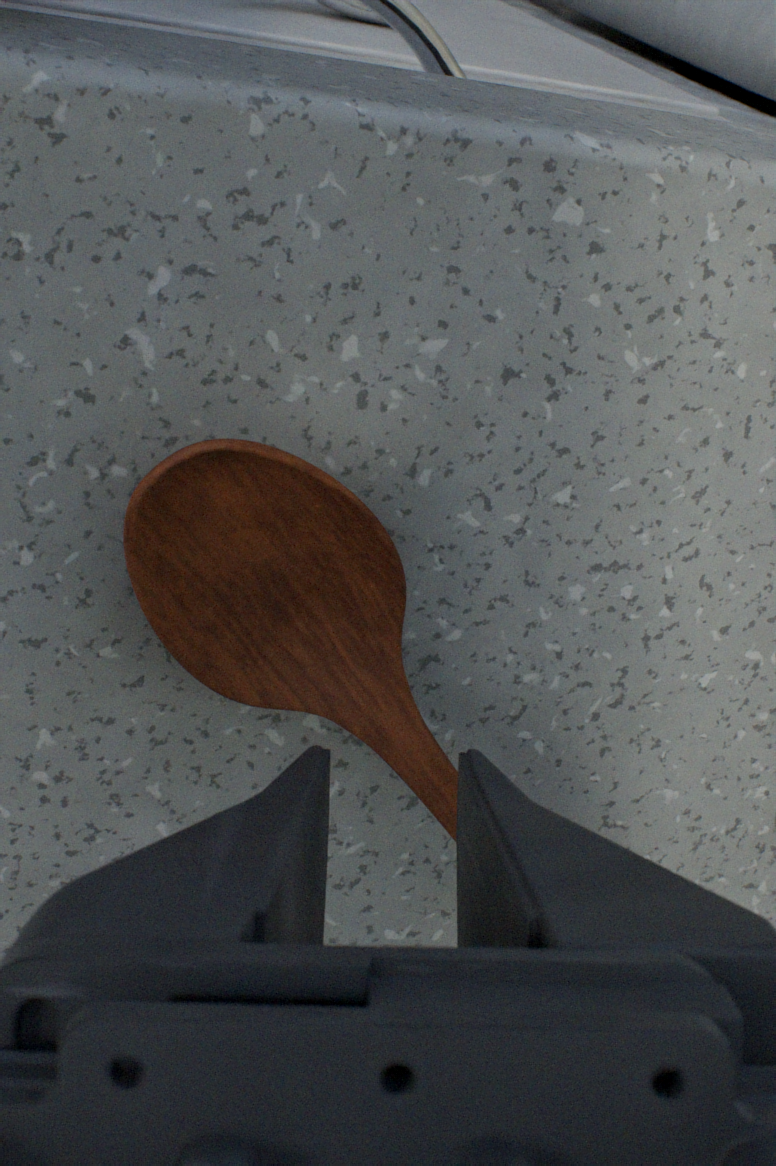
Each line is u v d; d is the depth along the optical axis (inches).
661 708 12.20
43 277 9.21
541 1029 4.78
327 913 12.05
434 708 11.50
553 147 9.88
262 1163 4.81
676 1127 4.81
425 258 9.92
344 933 12.19
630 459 11.08
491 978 5.31
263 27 17.08
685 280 10.58
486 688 11.57
